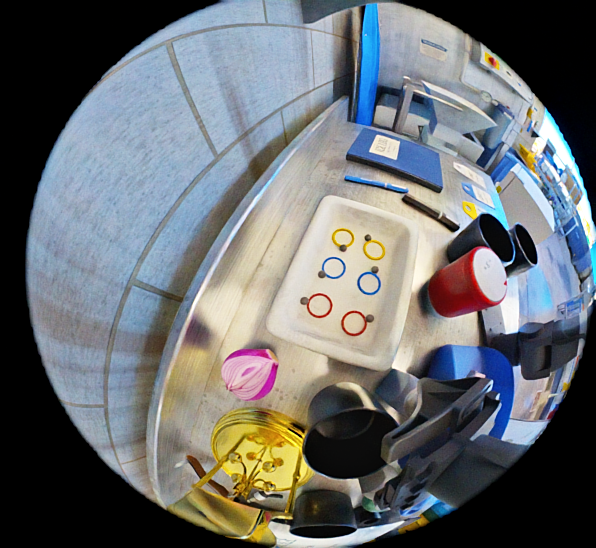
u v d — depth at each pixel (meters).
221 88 0.136
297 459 0.147
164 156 0.129
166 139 0.119
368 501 0.090
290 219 0.318
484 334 0.209
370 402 0.141
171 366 0.139
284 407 0.203
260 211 0.234
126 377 0.128
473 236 0.202
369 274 0.267
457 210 0.316
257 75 0.168
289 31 0.124
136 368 0.149
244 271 0.248
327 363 0.226
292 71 0.224
